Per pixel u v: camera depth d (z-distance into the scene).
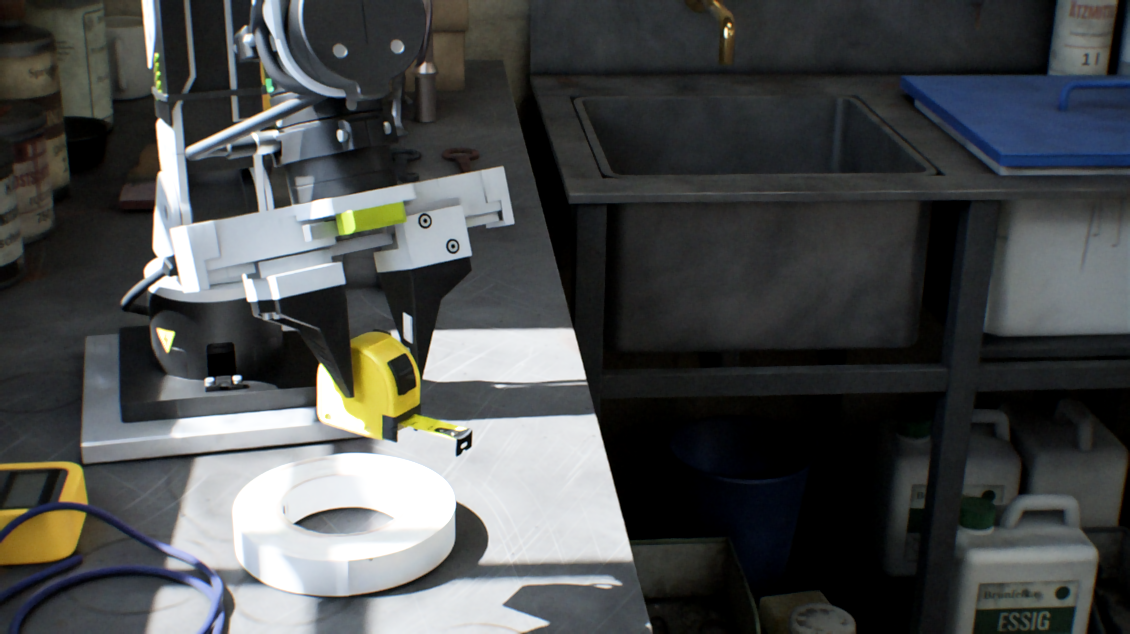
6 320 1.279
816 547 2.428
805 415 2.517
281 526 0.919
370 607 0.886
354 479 0.983
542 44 2.224
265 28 0.763
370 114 0.794
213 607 0.867
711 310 1.834
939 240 2.056
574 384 1.179
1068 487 2.307
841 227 1.809
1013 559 2.013
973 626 2.044
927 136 1.953
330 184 0.785
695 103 2.129
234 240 0.770
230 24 1.020
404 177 1.659
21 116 1.432
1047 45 2.289
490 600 0.895
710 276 1.818
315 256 0.793
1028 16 2.270
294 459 1.056
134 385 1.086
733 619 2.219
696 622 2.218
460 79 2.043
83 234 1.484
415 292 0.817
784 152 2.167
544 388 1.171
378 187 0.794
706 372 1.817
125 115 1.902
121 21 2.000
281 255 0.783
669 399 2.485
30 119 1.422
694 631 2.196
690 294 1.824
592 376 1.796
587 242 1.734
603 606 0.891
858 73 2.280
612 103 2.119
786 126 2.153
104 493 1.006
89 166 1.682
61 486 0.951
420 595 0.899
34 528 0.918
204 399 1.072
